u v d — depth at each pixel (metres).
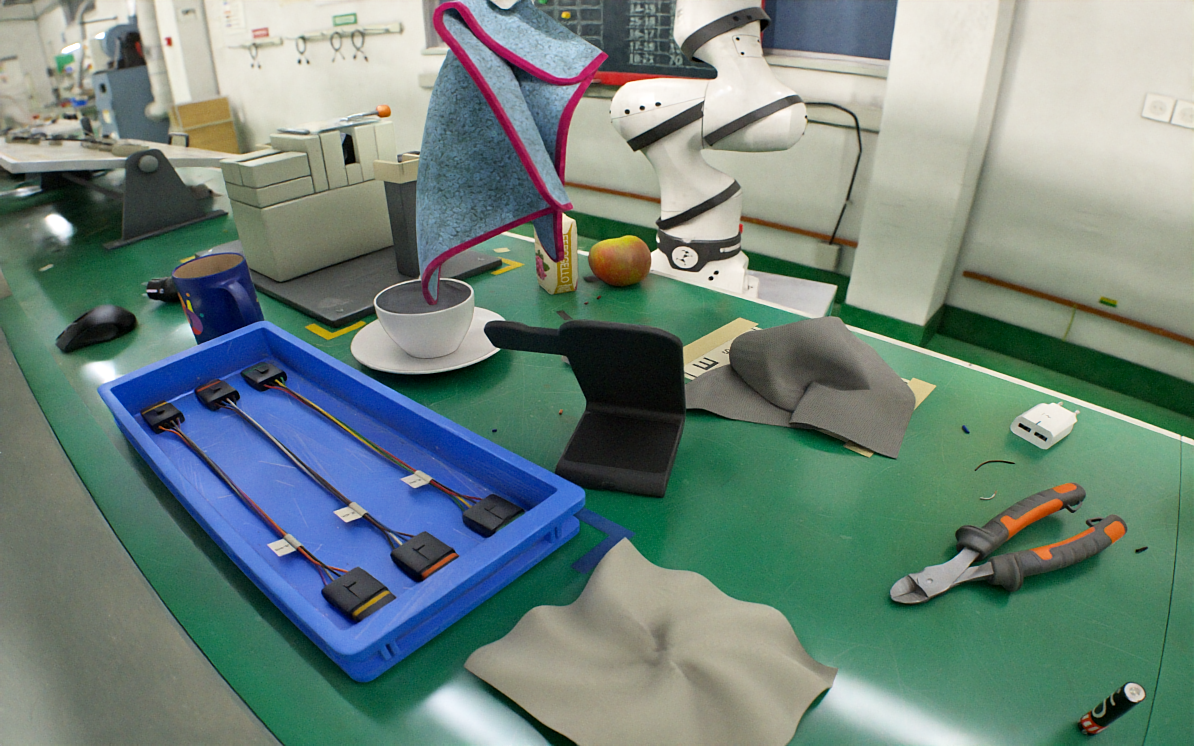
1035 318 2.072
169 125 5.656
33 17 8.162
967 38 1.529
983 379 0.614
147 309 0.761
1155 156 1.561
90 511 0.434
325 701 0.314
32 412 0.551
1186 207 1.572
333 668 0.334
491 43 0.341
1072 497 0.421
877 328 2.201
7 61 8.214
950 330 2.294
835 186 2.301
